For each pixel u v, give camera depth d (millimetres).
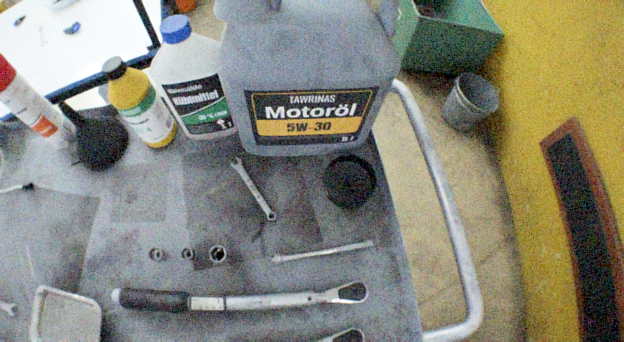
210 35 1969
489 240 1058
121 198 406
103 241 366
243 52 259
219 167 432
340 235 365
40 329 266
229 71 275
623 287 371
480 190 1205
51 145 472
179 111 384
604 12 539
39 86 571
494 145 1344
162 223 383
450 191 329
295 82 277
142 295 298
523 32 1063
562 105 824
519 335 777
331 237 364
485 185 1217
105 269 342
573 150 716
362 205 387
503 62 1261
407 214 1178
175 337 293
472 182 1234
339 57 257
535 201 955
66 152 460
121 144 448
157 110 398
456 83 1276
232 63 269
